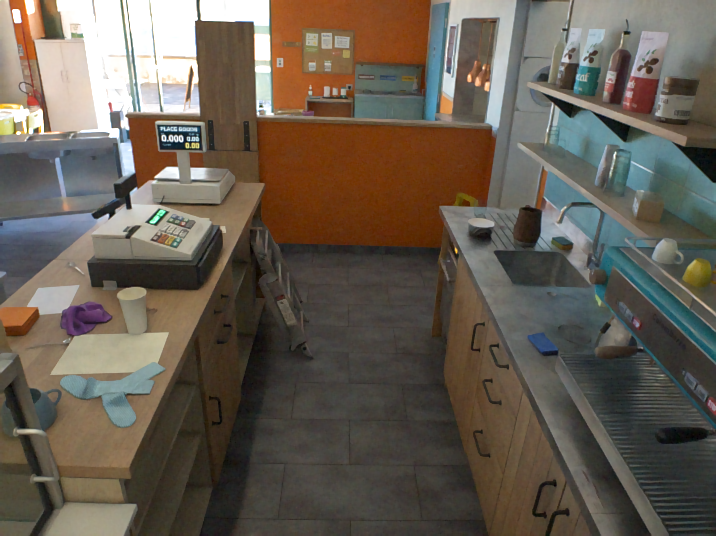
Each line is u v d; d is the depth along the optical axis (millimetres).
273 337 3319
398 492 2255
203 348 1874
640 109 1796
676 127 1555
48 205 4740
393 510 2168
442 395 2863
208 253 2042
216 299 2059
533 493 1522
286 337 3017
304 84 7650
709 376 949
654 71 1733
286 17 7252
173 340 1643
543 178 3042
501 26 3910
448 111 5852
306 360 3110
